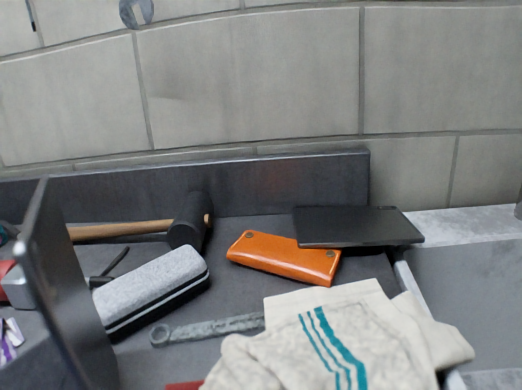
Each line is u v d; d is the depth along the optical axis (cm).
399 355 26.6
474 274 49.7
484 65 47.4
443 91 49.8
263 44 49.1
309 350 30.4
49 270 17.6
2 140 58.0
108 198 58.3
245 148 56.1
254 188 55.7
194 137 55.8
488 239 47.1
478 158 53.9
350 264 43.7
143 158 57.9
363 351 28.4
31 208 18.4
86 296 26.9
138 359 32.5
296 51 49.2
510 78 47.8
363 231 46.4
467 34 45.8
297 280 41.5
